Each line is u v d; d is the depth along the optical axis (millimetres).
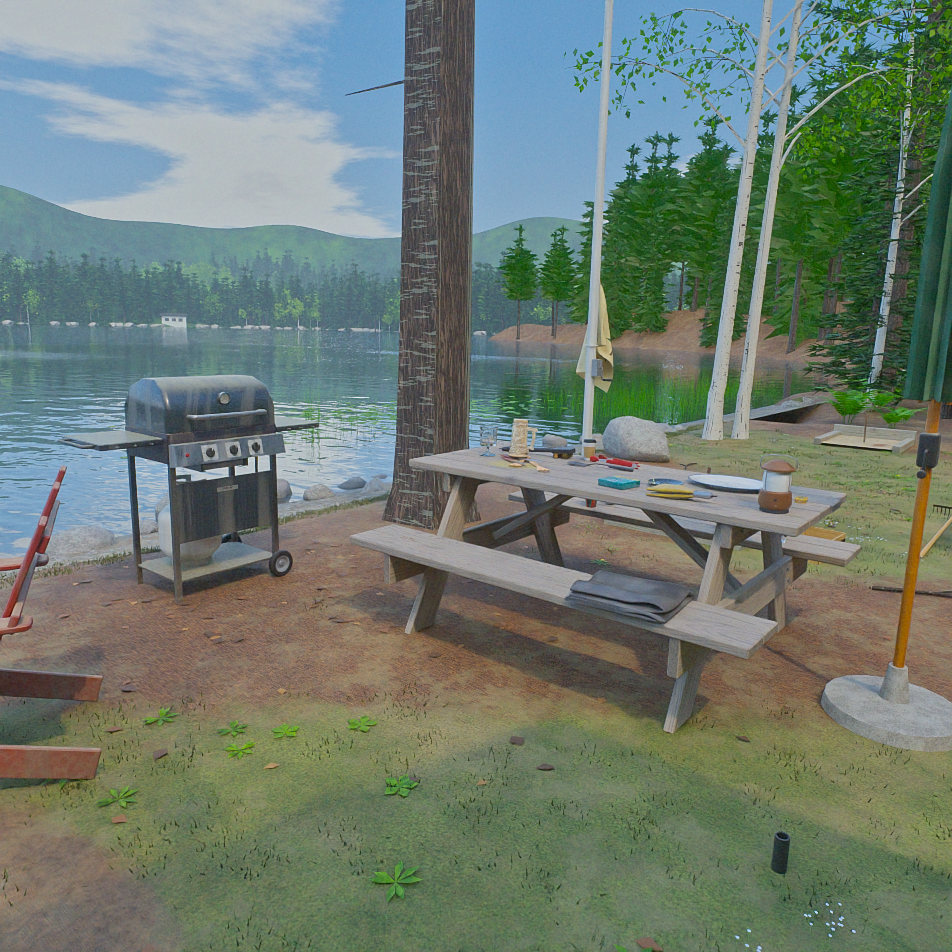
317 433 11932
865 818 2139
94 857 1913
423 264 4930
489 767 2346
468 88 4815
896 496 6464
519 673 2994
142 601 3671
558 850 1978
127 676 2892
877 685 2821
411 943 1668
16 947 1633
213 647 3169
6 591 3764
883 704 2668
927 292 2432
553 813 2129
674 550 4745
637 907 1788
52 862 1892
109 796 2159
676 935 1707
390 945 1661
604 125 6626
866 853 1994
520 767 2350
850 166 48663
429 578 3405
